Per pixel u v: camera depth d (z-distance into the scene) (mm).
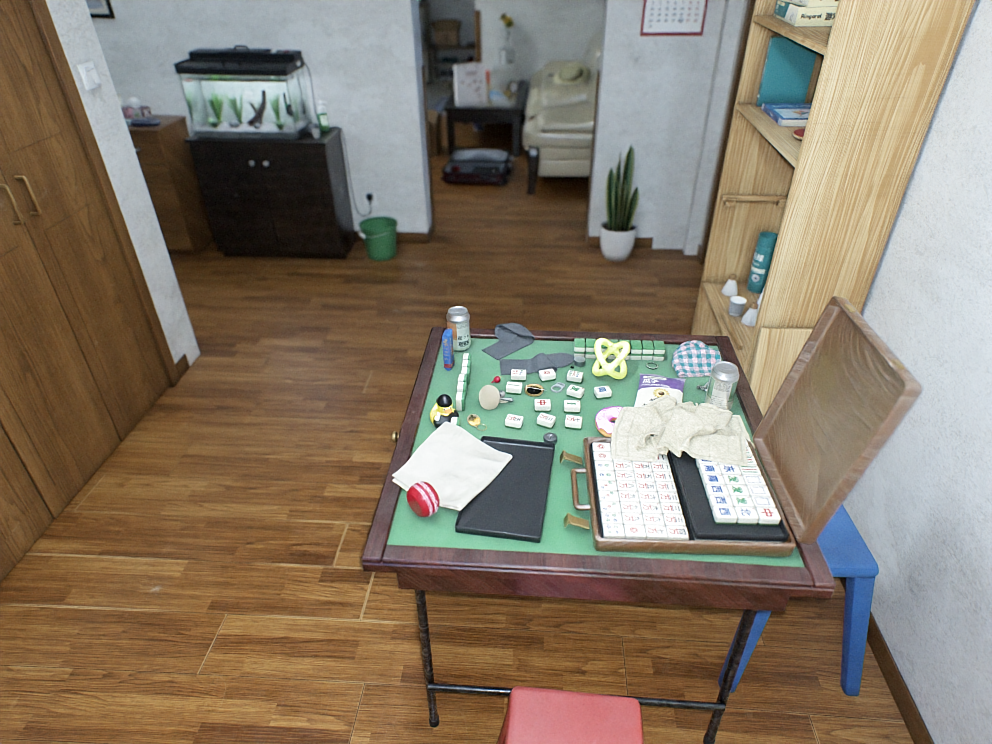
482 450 1493
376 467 2589
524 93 6335
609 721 1304
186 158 4088
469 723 1760
